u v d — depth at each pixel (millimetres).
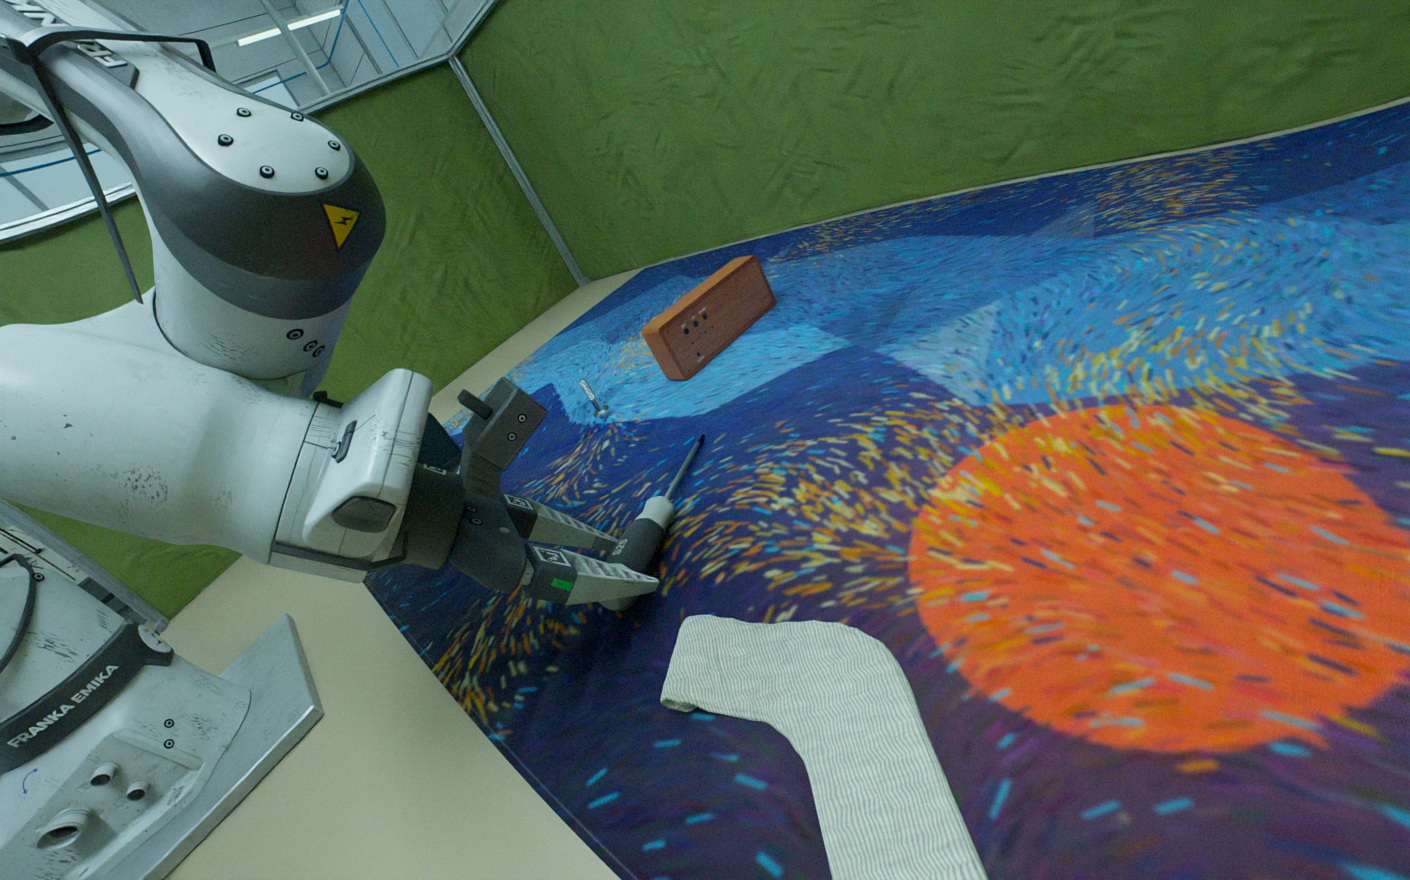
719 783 246
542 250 1445
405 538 265
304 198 193
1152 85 546
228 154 176
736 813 231
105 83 167
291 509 222
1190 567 219
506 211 1359
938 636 257
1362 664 160
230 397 217
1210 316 333
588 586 301
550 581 284
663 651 330
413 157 1181
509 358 1197
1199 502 240
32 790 344
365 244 227
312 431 234
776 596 326
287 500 221
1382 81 442
